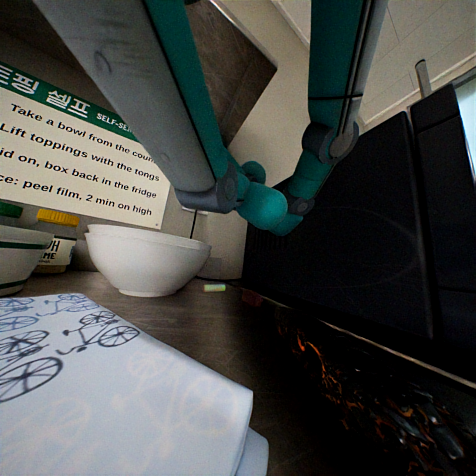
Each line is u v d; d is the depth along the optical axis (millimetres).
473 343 104
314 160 64
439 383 85
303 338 88
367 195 186
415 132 154
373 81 1148
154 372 52
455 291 115
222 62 304
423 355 117
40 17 259
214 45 279
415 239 141
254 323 152
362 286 174
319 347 76
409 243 144
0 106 271
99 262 162
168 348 65
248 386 71
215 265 462
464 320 109
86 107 343
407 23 848
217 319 151
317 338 86
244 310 191
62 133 317
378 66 1057
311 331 95
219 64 308
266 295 307
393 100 1253
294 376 81
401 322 139
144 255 159
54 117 312
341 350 74
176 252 177
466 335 107
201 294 249
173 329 118
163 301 185
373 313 160
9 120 276
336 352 72
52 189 302
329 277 211
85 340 64
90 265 310
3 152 269
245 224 564
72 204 317
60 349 58
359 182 197
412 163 153
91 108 348
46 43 295
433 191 135
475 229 112
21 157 282
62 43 294
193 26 256
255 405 61
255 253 396
